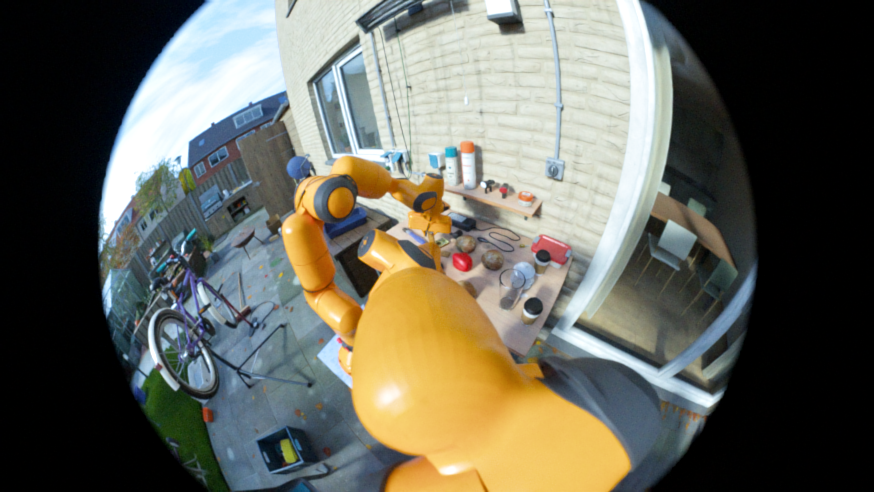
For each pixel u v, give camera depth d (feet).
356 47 3.415
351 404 3.753
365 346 0.317
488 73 2.113
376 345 0.298
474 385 0.234
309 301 1.825
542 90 1.806
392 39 2.524
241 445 2.049
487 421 0.225
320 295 1.806
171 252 9.673
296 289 7.007
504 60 1.836
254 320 5.818
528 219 3.126
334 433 3.113
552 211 2.711
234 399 3.253
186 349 1.338
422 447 0.211
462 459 0.203
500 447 0.202
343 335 1.975
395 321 0.332
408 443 0.212
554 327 3.888
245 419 2.834
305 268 1.465
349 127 5.816
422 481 0.199
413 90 3.108
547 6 0.861
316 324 5.693
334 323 1.650
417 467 0.247
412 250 1.313
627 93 1.033
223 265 9.501
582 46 1.043
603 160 1.761
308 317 5.927
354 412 3.591
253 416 3.007
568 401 0.212
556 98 1.745
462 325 0.313
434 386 0.228
